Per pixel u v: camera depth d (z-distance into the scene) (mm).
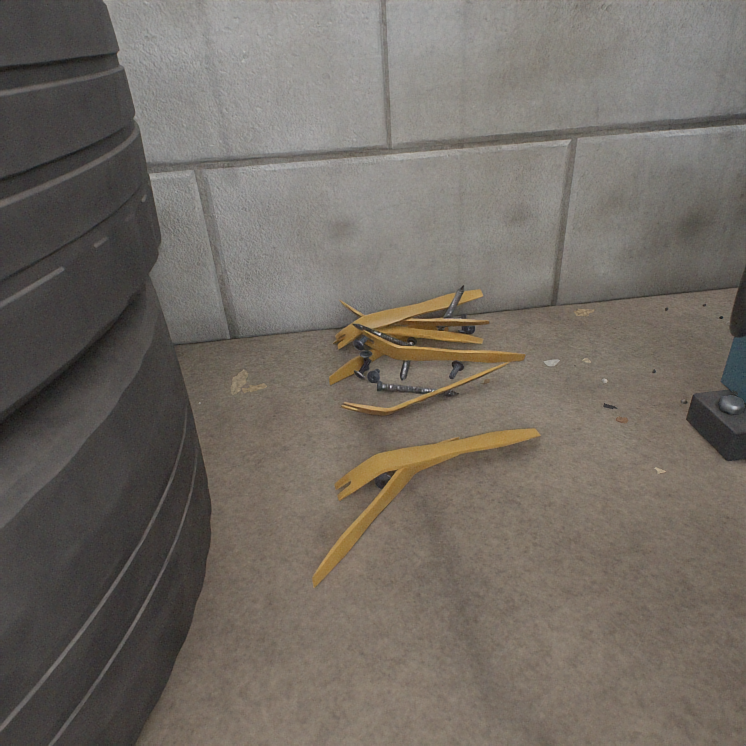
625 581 376
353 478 459
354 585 386
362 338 624
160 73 549
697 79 606
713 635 340
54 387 256
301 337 698
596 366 602
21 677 214
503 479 465
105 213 242
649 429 508
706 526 411
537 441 503
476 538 414
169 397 335
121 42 532
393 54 563
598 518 423
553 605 364
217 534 432
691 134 635
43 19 203
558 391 567
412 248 668
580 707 310
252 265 657
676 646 336
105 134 245
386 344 610
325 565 385
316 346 676
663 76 601
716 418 472
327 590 383
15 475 214
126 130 284
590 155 635
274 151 596
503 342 658
